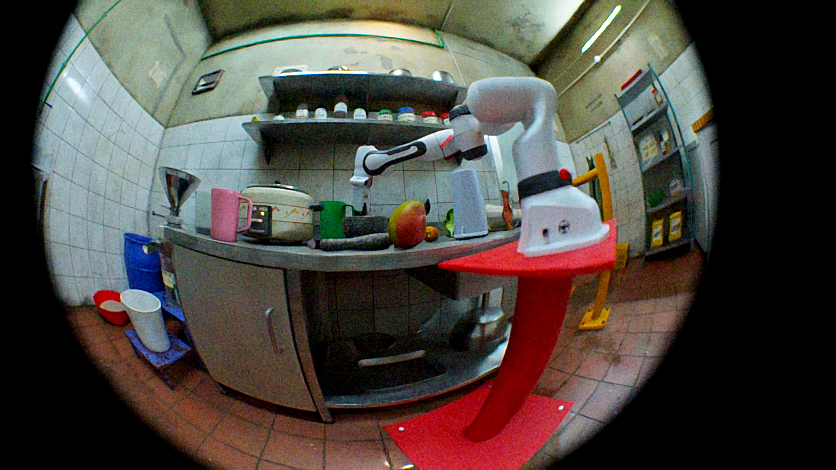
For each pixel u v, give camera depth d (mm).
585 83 1103
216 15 1033
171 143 962
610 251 71
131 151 524
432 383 364
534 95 295
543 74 1846
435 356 535
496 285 439
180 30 700
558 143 1552
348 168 1120
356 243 492
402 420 224
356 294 915
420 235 494
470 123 630
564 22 918
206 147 1018
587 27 626
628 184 591
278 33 1435
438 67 1503
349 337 820
